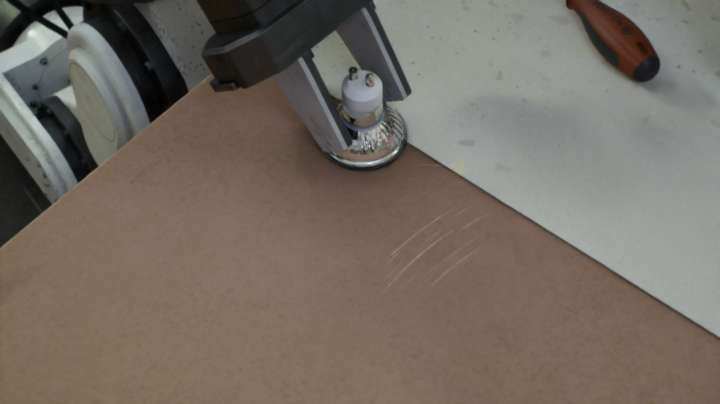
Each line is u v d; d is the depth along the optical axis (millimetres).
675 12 738
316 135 643
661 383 581
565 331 597
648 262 622
